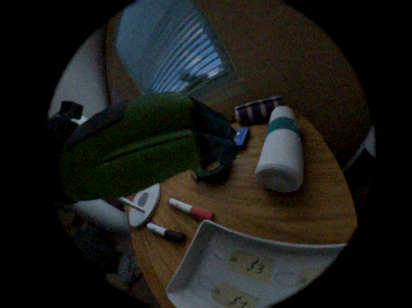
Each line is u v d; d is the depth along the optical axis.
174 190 0.227
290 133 0.100
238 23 0.134
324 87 0.141
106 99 1.067
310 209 0.061
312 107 0.231
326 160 0.082
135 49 0.314
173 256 0.086
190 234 0.116
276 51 0.167
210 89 0.505
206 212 0.127
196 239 0.085
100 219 0.171
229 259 0.064
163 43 0.290
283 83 0.248
